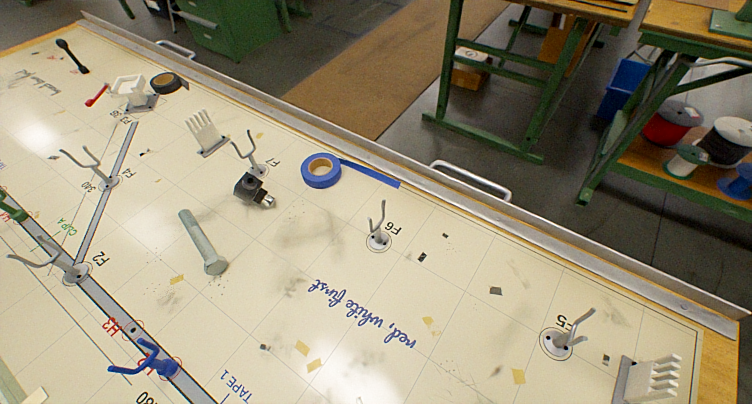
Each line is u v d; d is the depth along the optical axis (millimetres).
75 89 719
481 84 2329
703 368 362
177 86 704
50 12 3258
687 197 1436
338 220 493
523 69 2442
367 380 363
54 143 614
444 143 1987
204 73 741
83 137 622
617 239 1561
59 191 542
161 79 714
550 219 1638
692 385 352
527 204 1697
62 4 3367
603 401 345
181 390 362
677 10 1074
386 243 461
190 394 359
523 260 445
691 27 1005
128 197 530
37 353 389
